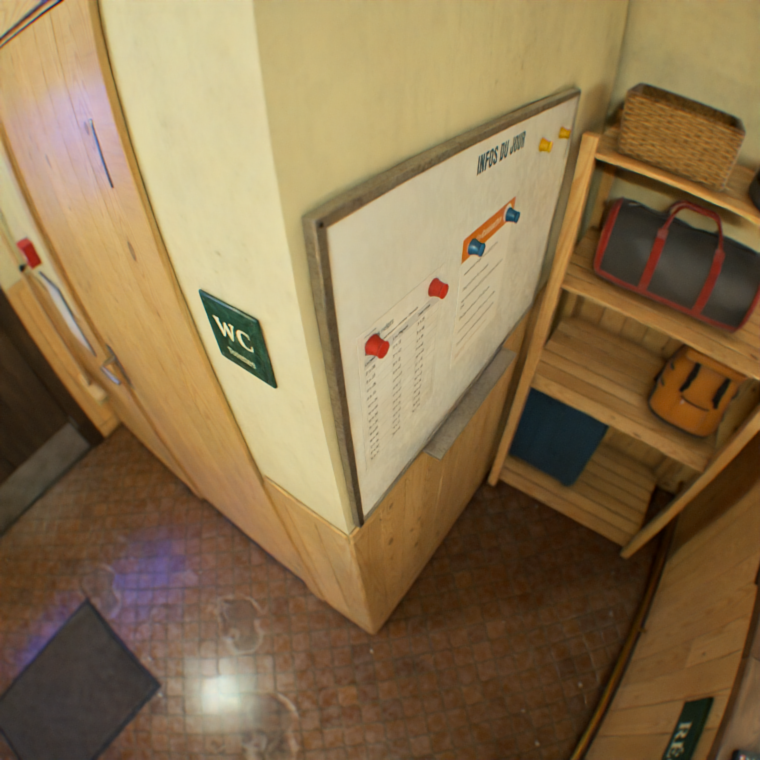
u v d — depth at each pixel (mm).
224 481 1377
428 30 374
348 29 299
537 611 1739
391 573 1378
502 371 1126
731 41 809
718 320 1060
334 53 303
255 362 566
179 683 1511
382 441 750
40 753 1172
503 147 629
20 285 1543
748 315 999
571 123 876
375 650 1648
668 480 2044
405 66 379
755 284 952
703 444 1380
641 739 988
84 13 286
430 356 762
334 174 380
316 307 448
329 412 578
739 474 1401
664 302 1140
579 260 1320
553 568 1863
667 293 1102
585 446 1742
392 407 719
